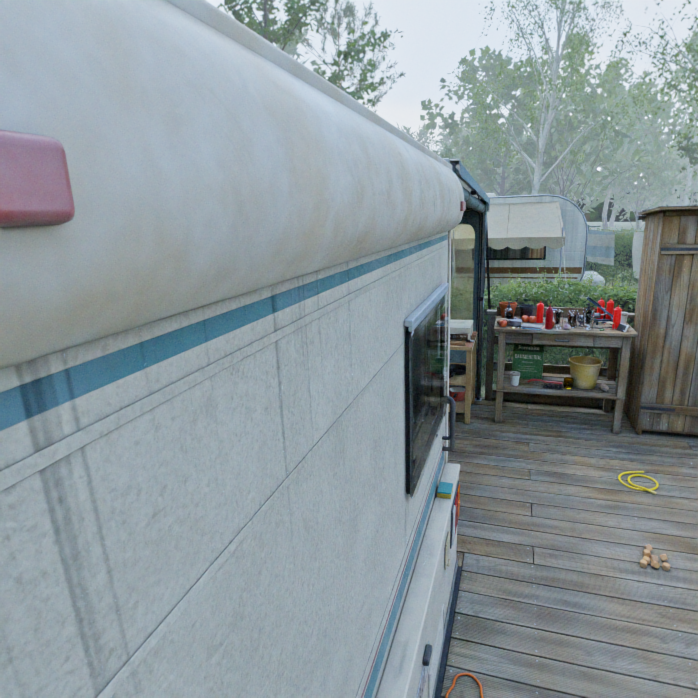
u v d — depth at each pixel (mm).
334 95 725
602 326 3985
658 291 3615
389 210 844
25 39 219
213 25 435
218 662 520
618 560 2548
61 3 245
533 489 3247
